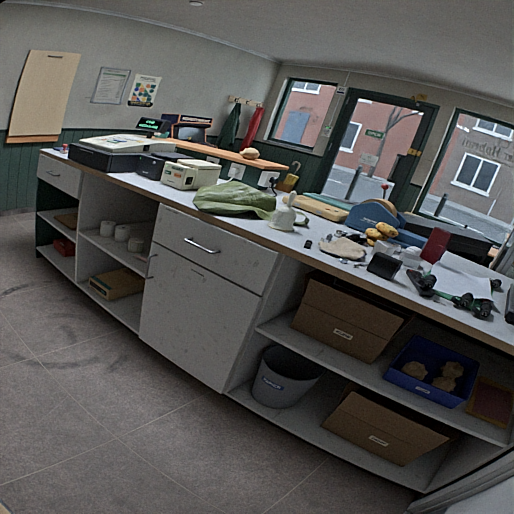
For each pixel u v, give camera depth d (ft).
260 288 3.503
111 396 4.198
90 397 4.062
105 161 4.511
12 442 2.875
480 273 3.819
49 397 3.814
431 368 3.552
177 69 10.116
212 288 3.888
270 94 14.113
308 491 3.255
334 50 9.286
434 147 11.132
